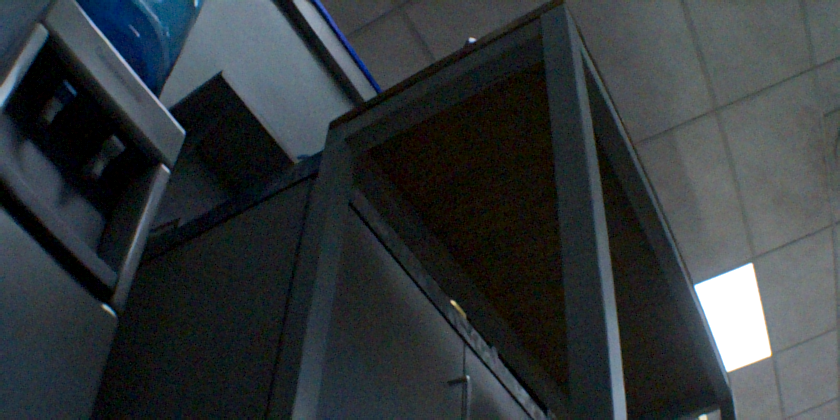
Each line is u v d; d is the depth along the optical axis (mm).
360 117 837
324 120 2157
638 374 1206
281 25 2077
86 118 930
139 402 863
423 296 1078
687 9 2922
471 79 760
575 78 638
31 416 650
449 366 1088
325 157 829
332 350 824
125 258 865
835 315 4420
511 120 835
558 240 974
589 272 503
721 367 1141
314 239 743
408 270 1053
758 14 2888
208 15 1752
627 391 1249
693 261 4083
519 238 976
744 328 4537
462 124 845
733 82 3167
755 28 2942
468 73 755
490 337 1090
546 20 719
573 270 513
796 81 3111
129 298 1054
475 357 1185
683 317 1033
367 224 986
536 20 733
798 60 3025
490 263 1016
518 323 1114
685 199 3732
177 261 1022
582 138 587
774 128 3330
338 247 756
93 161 929
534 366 1162
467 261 1016
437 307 1108
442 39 3157
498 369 1254
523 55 734
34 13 1195
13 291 677
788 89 3151
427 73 799
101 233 961
